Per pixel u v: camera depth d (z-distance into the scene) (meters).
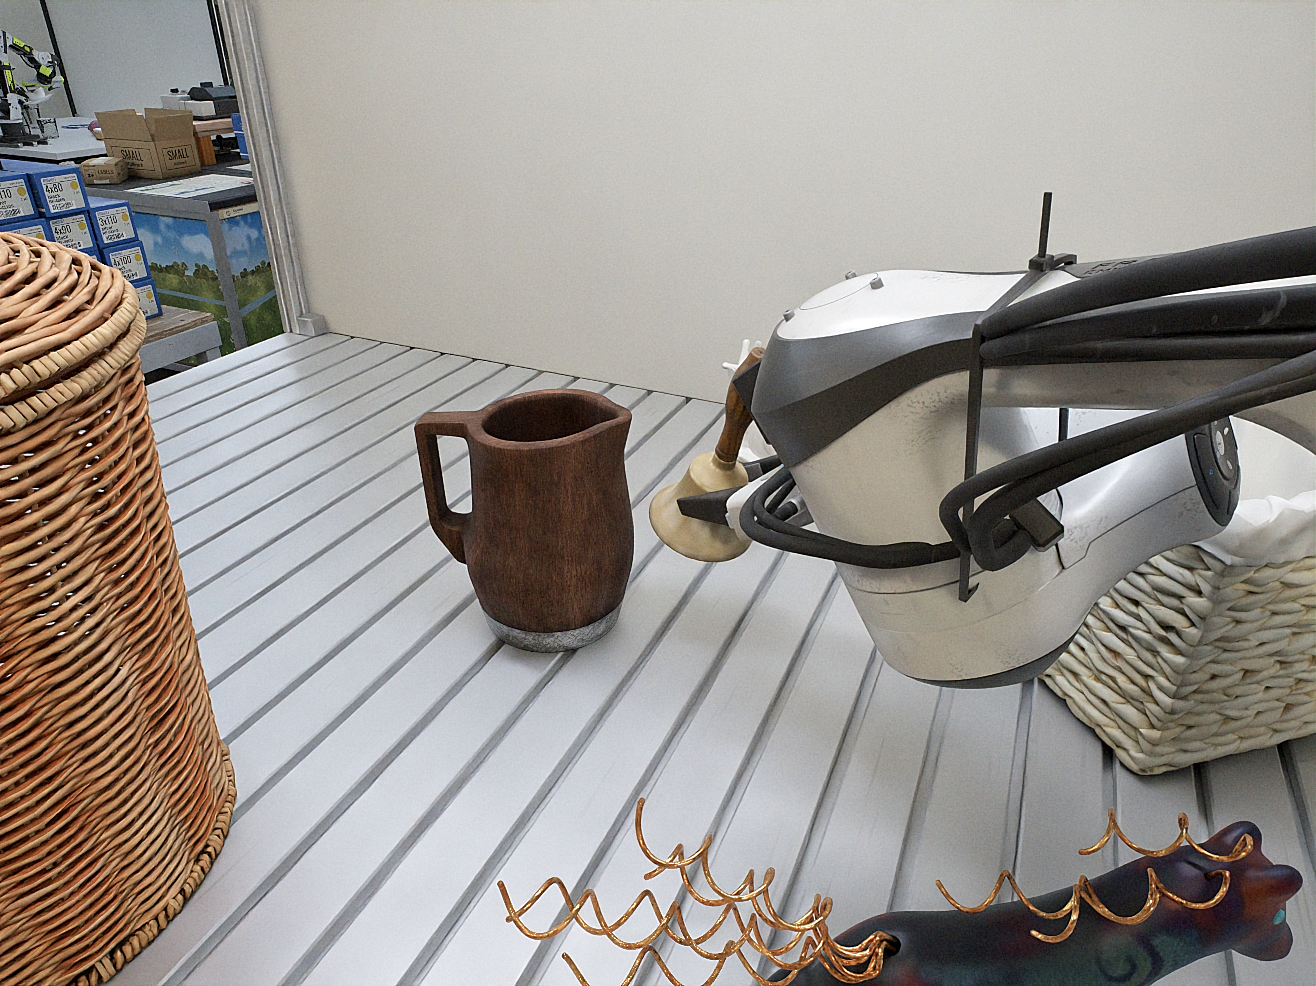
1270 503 0.455
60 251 0.415
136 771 0.425
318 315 1.305
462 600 0.726
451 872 0.496
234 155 3.809
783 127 0.925
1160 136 0.795
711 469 0.621
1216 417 0.203
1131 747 0.563
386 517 0.842
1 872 0.380
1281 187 0.776
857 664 0.660
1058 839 0.522
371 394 1.110
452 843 0.513
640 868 0.500
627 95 0.978
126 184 3.154
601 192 1.042
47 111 5.883
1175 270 0.148
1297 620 0.512
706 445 0.993
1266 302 0.141
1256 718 0.556
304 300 1.305
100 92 5.141
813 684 0.640
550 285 1.127
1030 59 0.810
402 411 1.064
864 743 0.589
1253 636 0.511
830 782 0.574
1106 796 0.567
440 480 0.667
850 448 0.324
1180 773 0.569
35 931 0.403
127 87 5.038
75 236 1.614
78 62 5.109
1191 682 0.513
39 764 0.374
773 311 1.020
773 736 0.593
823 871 0.500
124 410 0.395
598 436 0.600
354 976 0.442
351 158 1.166
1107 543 0.344
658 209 1.022
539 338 1.170
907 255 0.931
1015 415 0.332
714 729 0.598
